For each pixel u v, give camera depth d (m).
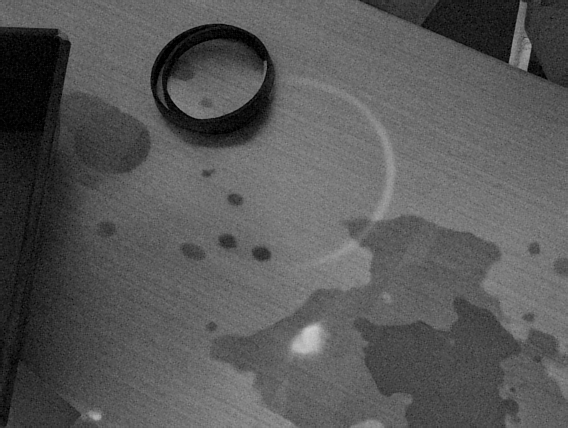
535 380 0.637
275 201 0.690
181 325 0.661
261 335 0.656
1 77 0.687
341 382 0.643
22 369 0.652
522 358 0.643
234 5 0.748
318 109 0.713
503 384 0.637
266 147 0.705
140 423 0.640
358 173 0.694
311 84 0.721
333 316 0.659
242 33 0.716
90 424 0.641
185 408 0.642
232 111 0.716
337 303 0.662
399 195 0.687
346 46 0.730
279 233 0.681
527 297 0.657
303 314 0.660
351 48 0.730
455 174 0.690
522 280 0.661
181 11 0.748
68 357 0.657
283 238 0.680
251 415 0.638
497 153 0.694
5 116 0.708
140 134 0.713
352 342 0.652
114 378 0.651
